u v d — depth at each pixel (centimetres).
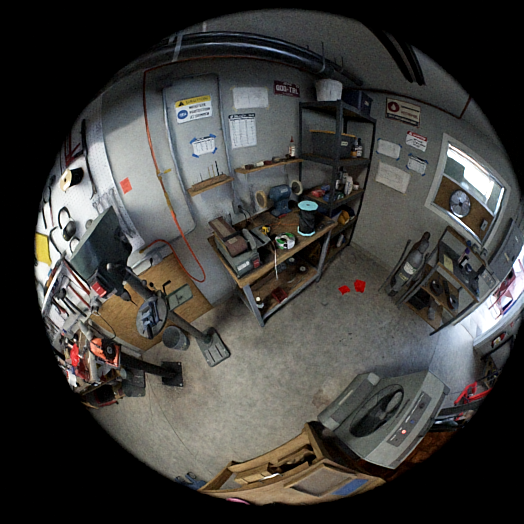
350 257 219.2
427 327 125.2
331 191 121.6
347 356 124.7
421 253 113.8
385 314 151.1
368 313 155.5
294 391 104.8
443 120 38.5
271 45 17.8
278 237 107.0
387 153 118.5
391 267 190.1
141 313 57.2
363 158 134.2
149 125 40.5
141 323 54.2
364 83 67.8
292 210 141.9
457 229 86.4
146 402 66.5
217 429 69.6
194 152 72.8
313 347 135.4
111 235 37.1
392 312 151.3
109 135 22.7
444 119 36.5
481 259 59.8
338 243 216.6
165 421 57.9
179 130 56.5
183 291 73.9
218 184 84.0
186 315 141.7
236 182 107.7
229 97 59.6
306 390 104.7
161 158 60.1
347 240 231.5
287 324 154.7
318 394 100.7
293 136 111.7
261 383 110.9
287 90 75.3
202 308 154.4
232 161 94.8
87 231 25.5
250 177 113.0
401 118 77.6
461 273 76.0
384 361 112.6
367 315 153.9
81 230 32.7
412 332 127.1
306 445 51.5
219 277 150.8
